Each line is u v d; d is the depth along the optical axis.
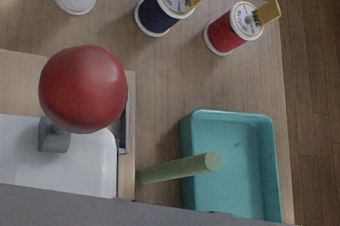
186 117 0.319
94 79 0.128
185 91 0.338
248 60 0.378
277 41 0.401
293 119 1.513
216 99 0.352
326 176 1.533
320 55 1.657
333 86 1.655
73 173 0.175
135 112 0.313
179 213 0.058
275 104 0.383
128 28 0.325
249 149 0.352
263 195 0.347
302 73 1.586
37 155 0.169
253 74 0.377
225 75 0.362
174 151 0.322
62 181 0.172
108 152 0.185
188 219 0.056
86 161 0.179
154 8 0.306
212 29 0.350
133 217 0.053
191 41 0.352
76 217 0.050
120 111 0.140
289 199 0.367
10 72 0.263
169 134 0.323
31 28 0.288
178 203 0.314
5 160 0.163
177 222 0.054
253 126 0.359
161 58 0.334
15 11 0.285
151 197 0.305
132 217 0.053
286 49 1.571
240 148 0.348
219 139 0.340
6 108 0.258
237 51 0.374
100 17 0.315
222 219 0.058
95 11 0.315
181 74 0.340
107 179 0.183
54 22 0.297
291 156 1.471
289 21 1.611
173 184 0.316
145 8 0.316
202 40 0.358
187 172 0.246
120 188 0.282
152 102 0.322
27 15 0.289
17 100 0.262
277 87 0.388
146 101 0.319
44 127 0.164
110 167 0.185
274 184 0.338
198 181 0.322
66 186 0.172
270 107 0.379
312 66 1.621
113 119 0.138
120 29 0.322
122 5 0.327
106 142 0.186
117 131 0.289
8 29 0.281
